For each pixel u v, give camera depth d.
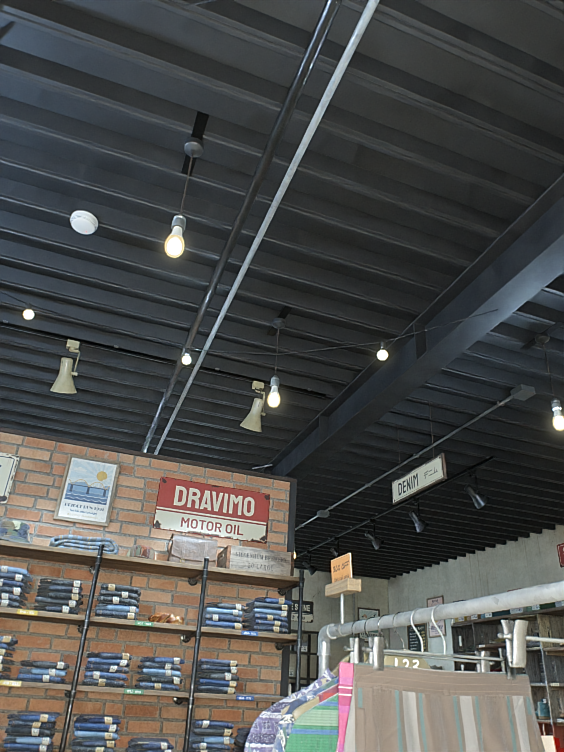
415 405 3.814
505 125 1.901
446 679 1.025
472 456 4.569
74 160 2.183
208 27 1.714
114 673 2.982
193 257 2.647
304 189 2.257
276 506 4.087
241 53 1.781
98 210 2.374
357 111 1.941
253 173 2.200
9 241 2.605
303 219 2.401
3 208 2.424
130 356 3.450
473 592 7.130
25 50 1.801
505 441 4.233
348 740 0.920
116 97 1.873
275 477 4.184
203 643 3.504
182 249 1.763
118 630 3.372
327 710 1.064
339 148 2.078
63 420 4.337
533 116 1.919
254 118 1.986
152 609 3.493
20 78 1.808
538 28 1.663
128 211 2.408
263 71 1.831
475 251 2.501
